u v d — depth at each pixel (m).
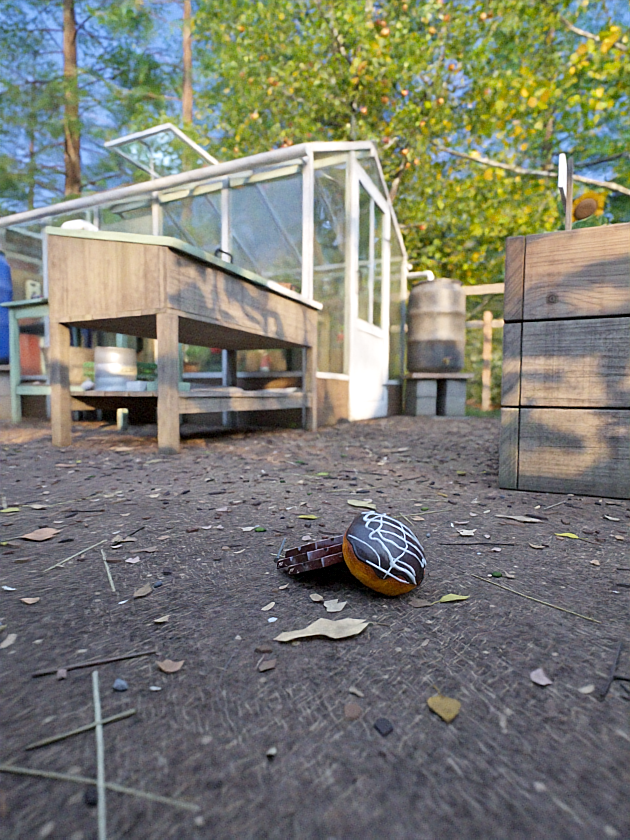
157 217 3.179
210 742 0.274
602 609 0.449
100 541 0.644
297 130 4.774
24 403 3.877
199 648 0.375
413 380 4.507
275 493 0.963
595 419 0.937
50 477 1.125
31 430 2.523
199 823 0.220
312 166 2.717
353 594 0.479
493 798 0.237
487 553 0.606
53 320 1.753
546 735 0.282
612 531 0.708
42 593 0.476
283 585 0.500
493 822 0.224
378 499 0.914
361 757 0.263
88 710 0.301
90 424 3.011
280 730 0.284
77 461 1.374
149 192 3.089
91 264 1.655
